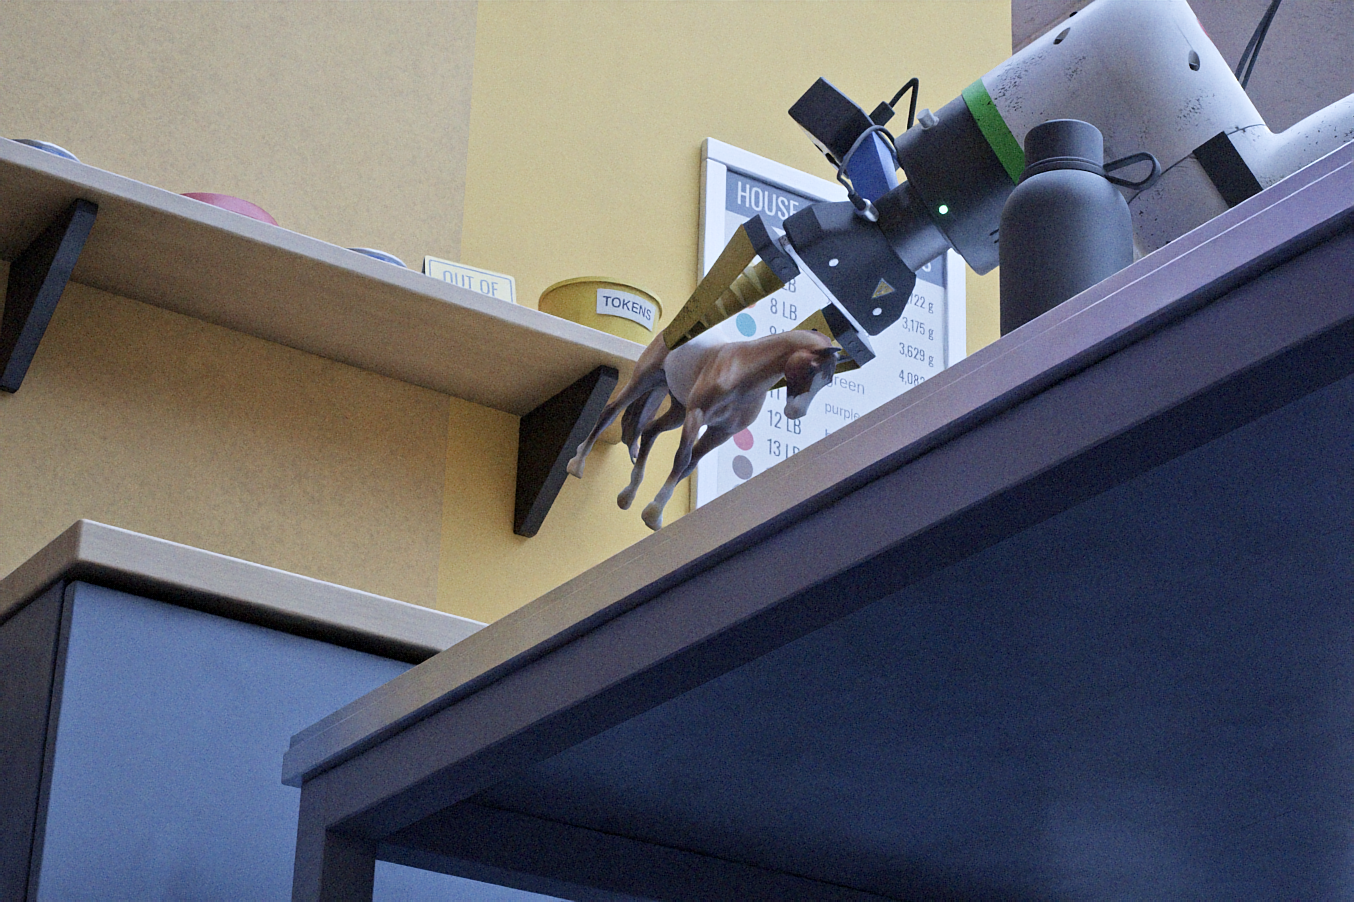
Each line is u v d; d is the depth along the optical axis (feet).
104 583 6.550
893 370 10.268
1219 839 6.394
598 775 6.132
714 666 5.144
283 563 8.668
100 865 6.284
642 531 9.452
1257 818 6.250
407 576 8.895
